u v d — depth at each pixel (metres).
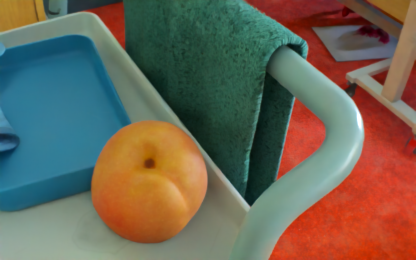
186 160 0.275
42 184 0.315
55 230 0.314
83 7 2.138
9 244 0.302
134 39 0.470
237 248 0.234
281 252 1.187
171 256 0.303
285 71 0.263
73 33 0.511
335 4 2.325
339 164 0.218
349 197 1.337
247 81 0.285
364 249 1.197
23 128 0.387
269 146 0.347
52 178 0.316
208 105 0.367
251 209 0.225
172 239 0.314
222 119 0.331
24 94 0.424
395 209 1.304
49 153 0.366
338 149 0.220
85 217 0.324
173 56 0.357
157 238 0.279
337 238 1.224
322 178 0.216
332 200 1.326
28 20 0.901
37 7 0.895
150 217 0.264
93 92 0.429
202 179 0.285
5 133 0.356
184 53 0.352
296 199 0.214
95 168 0.283
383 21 1.785
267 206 0.217
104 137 0.383
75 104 0.415
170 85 0.378
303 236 1.227
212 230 0.321
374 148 1.502
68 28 0.504
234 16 0.289
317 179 0.216
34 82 0.438
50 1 0.486
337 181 0.219
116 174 0.268
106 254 0.302
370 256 1.179
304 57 0.284
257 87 0.277
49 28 0.491
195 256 0.304
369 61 1.915
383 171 1.422
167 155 0.274
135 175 0.266
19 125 0.390
